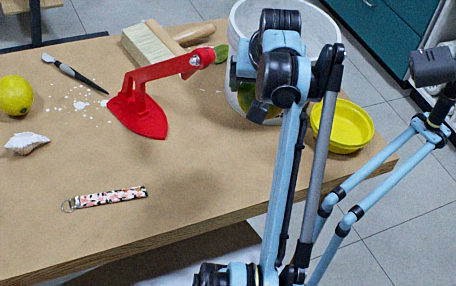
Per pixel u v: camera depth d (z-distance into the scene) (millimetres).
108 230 962
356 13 2823
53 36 2553
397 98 2688
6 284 872
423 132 989
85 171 1040
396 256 2035
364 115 1226
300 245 632
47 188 997
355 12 2828
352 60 2835
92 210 984
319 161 617
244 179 1096
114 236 956
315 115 1215
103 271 1117
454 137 2510
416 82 898
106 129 1122
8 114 1102
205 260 1179
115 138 1110
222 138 1162
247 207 1053
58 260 903
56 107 1139
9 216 942
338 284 1911
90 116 1138
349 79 2720
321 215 916
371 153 1210
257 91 626
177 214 1011
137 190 1024
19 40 2494
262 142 1174
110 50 1293
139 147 1105
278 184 629
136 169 1065
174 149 1118
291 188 635
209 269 881
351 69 2780
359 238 2064
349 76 2737
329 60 597
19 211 953
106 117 1144
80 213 974
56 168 1032
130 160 1078
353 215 881
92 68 1239
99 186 1022
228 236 1232
